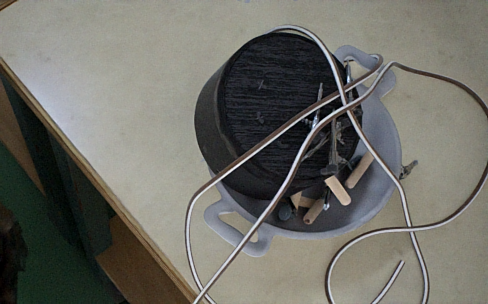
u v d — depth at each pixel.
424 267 0.586
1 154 1.470
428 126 0.639
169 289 1.184
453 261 0.593
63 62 0.660
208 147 0.552
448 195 0.614
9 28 0.674
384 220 0.605
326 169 0.525
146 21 0.678
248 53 0.534
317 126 0.523
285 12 0.683
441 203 0.612
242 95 0.525
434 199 0.613
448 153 0.629
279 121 0.531
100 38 0.670
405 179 0.620
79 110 0.642
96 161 0.624
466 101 0.649
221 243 0.597
